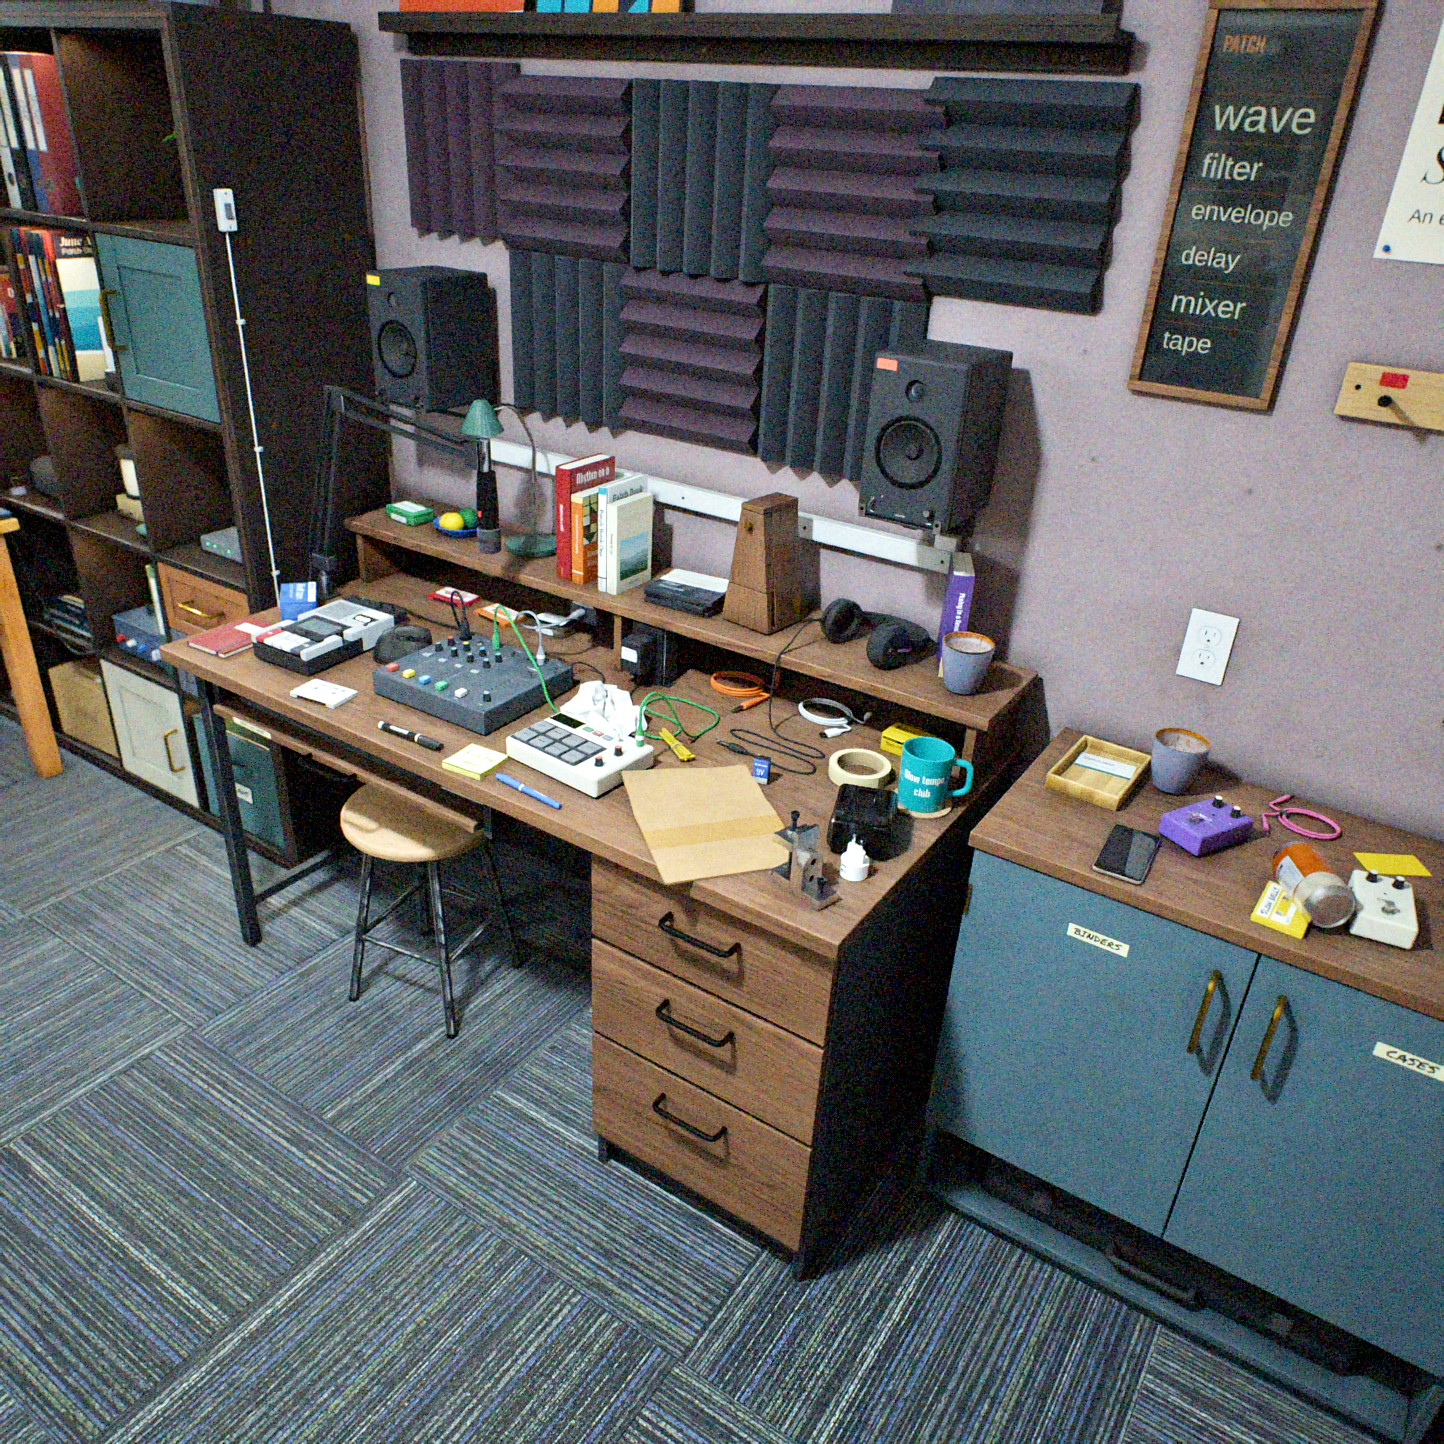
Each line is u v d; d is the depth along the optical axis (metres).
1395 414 1.537
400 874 2.840
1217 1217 1.674
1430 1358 1.566
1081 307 1.706
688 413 2.164
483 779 1.835
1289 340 1.590
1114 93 1.572
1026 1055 1.759
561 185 2.141
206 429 2.366
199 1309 1.797
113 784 3.139
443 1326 1.793
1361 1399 1.704
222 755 2.342
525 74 2.112
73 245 2.493
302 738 2.141
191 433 2.625
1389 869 1.627
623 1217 1.988
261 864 2.847
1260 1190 1.617
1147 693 1.890
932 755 1.837
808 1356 1.780
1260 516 1.694
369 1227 1.944
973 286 1.770
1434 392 1.504
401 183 2.373
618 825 1.736
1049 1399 1.739
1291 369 1.602
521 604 2.496
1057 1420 1.711
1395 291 1.502
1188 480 1.731
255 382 2.302
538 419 2.403
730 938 1.651
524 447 2.432
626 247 2.104
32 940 2.550
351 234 2.385
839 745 1.999
